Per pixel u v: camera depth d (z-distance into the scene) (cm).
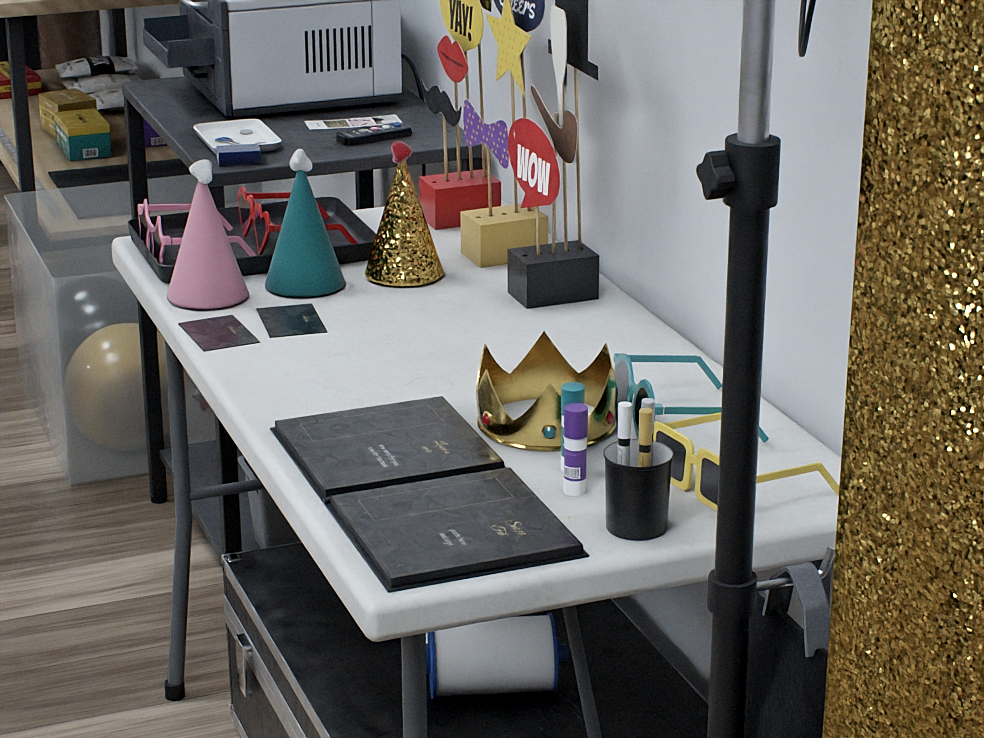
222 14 341.3
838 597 164.1
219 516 370.8
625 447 219.3
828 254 241.6
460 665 273.1
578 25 273.7
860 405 157.2
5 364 466.0
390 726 272.3
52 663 345.2
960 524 150.0
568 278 284.7
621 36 286.7
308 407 253.1
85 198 474.6
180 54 354.8
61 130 509.2
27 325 488.2
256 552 317.7
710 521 224.4
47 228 457.7
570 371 253.8
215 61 349.1
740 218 170.4
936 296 147.3
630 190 290.8
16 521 393.7
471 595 211.0
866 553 159.8
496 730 271.3
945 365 147.9
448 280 294.6
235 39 343.5
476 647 273.6
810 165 242.7
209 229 282.3
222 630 355.3
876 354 154.3
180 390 316.5
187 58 352.2
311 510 227.1
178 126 346.0
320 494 230.0
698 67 266.2
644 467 216.6
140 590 368.5
